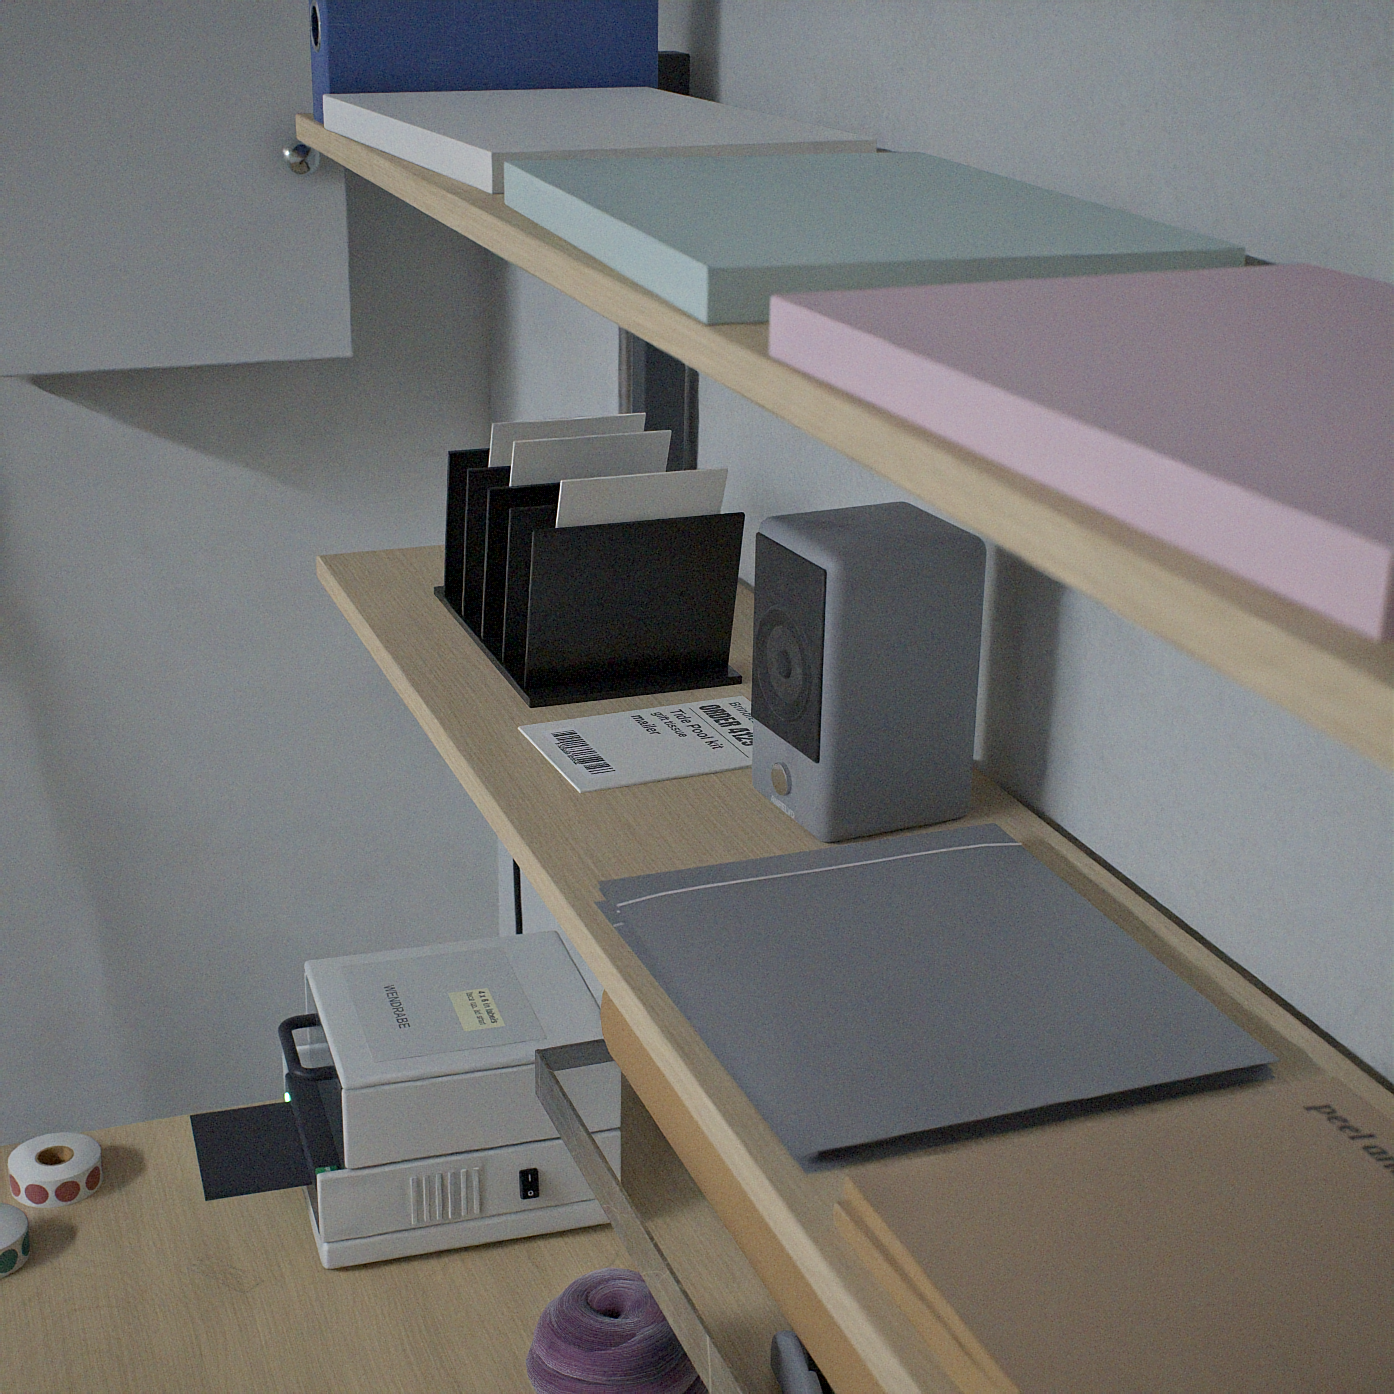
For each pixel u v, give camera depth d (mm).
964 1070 915
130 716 2211
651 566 1342
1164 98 1034
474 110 1346
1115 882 1124
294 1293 1546
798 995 973
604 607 1346
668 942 1024
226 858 2299
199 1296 1541
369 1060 1539
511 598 1378
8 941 2246
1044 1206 802
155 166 1893
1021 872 1097
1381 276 900
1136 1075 917
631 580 1342
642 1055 1198
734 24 1519
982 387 640
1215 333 714
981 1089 903
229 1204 1647
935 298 765
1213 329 720
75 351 1921
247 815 2292
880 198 1004
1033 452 618
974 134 1212
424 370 2199
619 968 1026
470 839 2393
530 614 1330
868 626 1122
